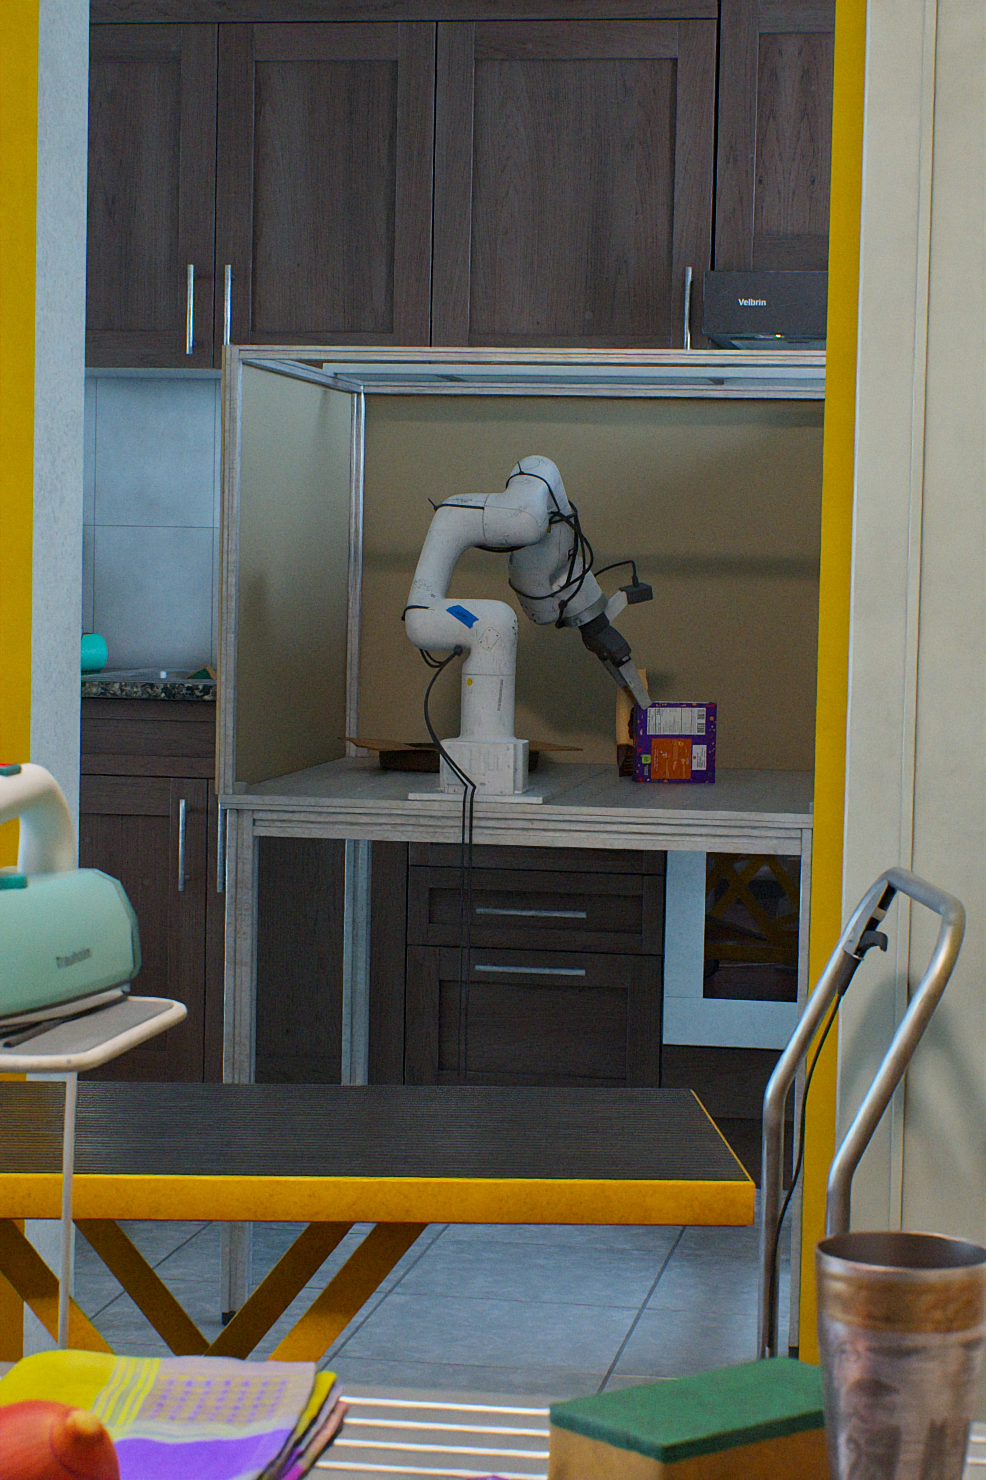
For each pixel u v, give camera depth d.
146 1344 4.517
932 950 3.092
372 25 5.847
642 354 4.439
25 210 3.692
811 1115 3.596
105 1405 1.498
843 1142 2.633
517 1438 1.510
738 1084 5.594
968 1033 3.091
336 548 5.342
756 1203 5.593
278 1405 1.497
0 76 3.688
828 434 3.547
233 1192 2.581
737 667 5.367
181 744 5.741
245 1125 2.808
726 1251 5.200
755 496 5.345
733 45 5.736
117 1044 1.788
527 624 5.421
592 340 5.811
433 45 5.830
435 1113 2.885
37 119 3.683
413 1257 5.106
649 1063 5.619
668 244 5.785
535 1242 5.239
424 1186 2.589
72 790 3.902
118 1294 4.813
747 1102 5.593
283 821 4.580
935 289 3.054
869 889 3.000
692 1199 2.601
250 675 4.747
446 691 5.451
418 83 5.839
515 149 5.823
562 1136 2.784
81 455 3.896
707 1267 5.079
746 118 5.739
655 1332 4.645
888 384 3.067
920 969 3.095
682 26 5.749
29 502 3.712
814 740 5.354
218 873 5.690
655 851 5.595
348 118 5.873
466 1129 2.808
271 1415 1.481
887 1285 1.270
